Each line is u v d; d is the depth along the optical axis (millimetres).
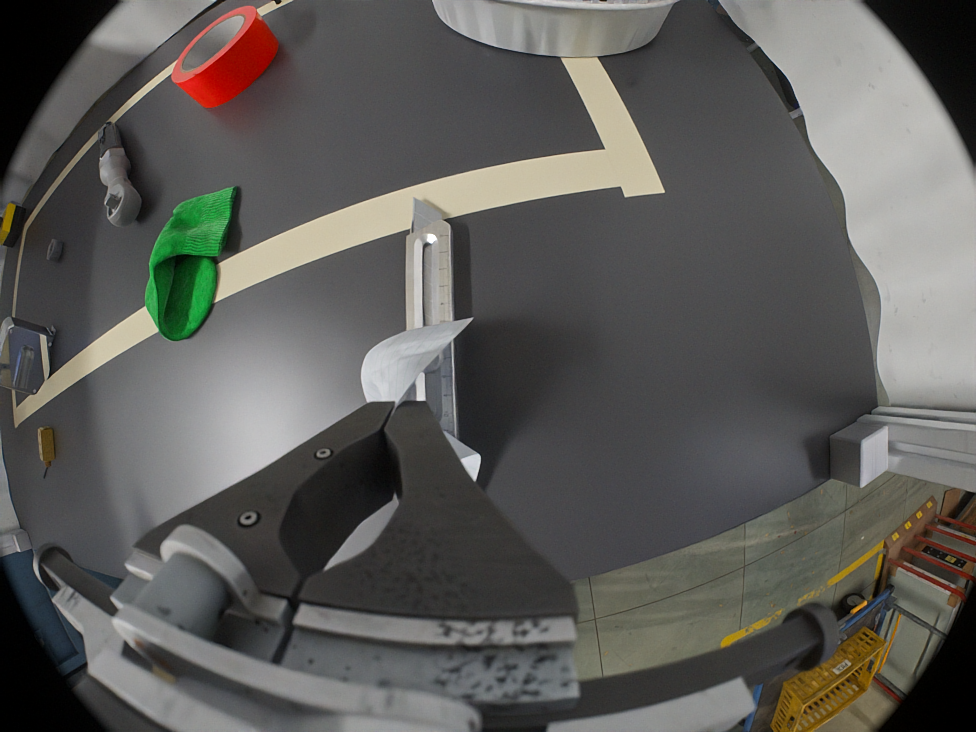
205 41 185
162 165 227
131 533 223
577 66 207
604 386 204
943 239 103
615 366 203
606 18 160
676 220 202
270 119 219
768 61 951
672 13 203
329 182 214
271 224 216
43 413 238
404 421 102
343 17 219
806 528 930
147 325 223
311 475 75
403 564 52
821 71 150
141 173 229
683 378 201
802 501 934
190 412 218
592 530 202
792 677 723
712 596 948
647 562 964
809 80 170
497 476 206
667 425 201
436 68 212
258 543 53
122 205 193
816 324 195
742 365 199
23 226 260
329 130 216
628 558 201
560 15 161
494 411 207
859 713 569
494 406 207
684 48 202
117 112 240
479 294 208
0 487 233
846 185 185
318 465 79
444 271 197
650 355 202
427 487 72
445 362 196
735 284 200
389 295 211
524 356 206
